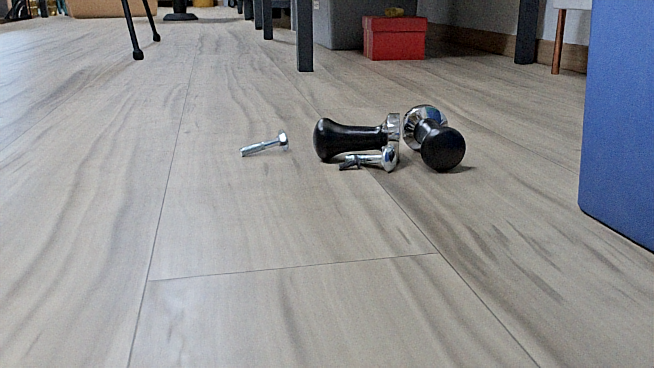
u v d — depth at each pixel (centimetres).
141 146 65.2
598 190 42.4
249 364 27.2
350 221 43.8
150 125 75.2
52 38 212.1
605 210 41.9
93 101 91.7
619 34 38.3
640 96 37.1
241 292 33.7
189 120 77.9
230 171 56.0
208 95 96.1
